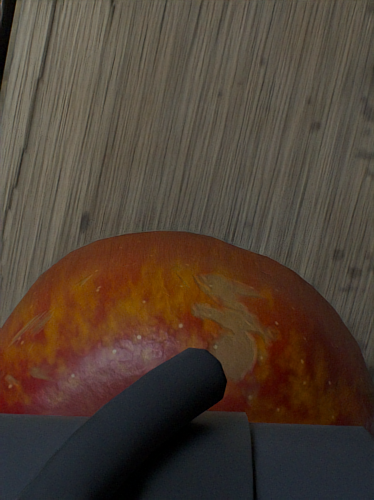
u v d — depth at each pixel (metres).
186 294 0.214
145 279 0.218
